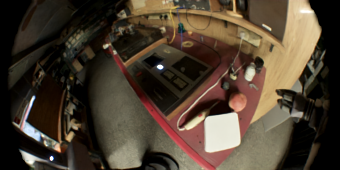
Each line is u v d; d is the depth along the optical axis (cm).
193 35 75.1
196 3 32.5
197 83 34.3
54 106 52.5
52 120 36.5
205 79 37.5
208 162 24.2
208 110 34.1
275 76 32.9
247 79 38.6
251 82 37.6
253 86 35.4
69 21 154.8
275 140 47.7
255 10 13.7
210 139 25.7
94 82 225.6
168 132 35.1
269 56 31.9
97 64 297.6
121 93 170.3
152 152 100.1
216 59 52.3
